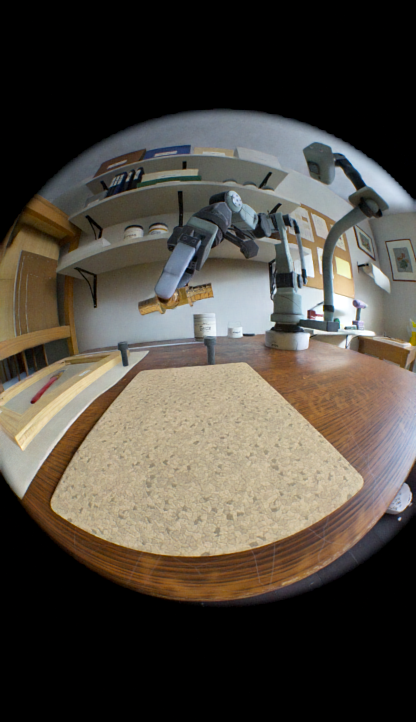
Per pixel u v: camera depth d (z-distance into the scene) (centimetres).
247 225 19.6
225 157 27.7
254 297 73.9
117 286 58.9
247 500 5.8
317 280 76.3
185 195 40.2
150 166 25.9
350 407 12.7
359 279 84.2
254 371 24.9
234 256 63.2
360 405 12.5
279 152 28.9
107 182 24.0
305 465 7.4
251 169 36.5
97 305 58.7
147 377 23.5
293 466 7.6
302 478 6.5
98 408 14.3
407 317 68.6
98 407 14.5
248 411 14.3
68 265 31.9
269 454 9.0
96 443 8.7
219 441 10.6
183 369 27.1
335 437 9.4
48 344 54.1
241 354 37.3
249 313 75.7
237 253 59.4
